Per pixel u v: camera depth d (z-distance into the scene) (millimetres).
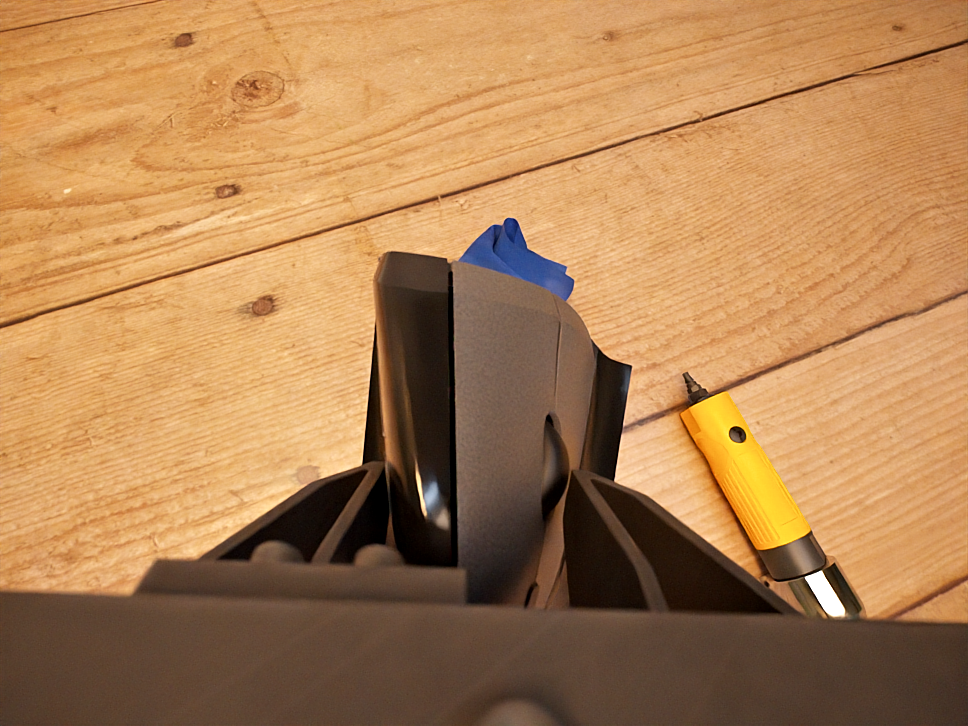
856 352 445
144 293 414
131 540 358
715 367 431
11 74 469
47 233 424
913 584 388
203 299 416
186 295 416
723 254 465
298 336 412
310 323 417
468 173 472
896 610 381
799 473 408
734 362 433
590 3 550
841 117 526
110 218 432
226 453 381
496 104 499
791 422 421
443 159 475
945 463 419
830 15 571
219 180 451
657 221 471
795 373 434
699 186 486
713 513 393
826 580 332
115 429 380
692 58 536
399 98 492
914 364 445
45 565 350
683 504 394
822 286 462
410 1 532
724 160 498
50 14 493
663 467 401
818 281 464
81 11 497
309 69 495
